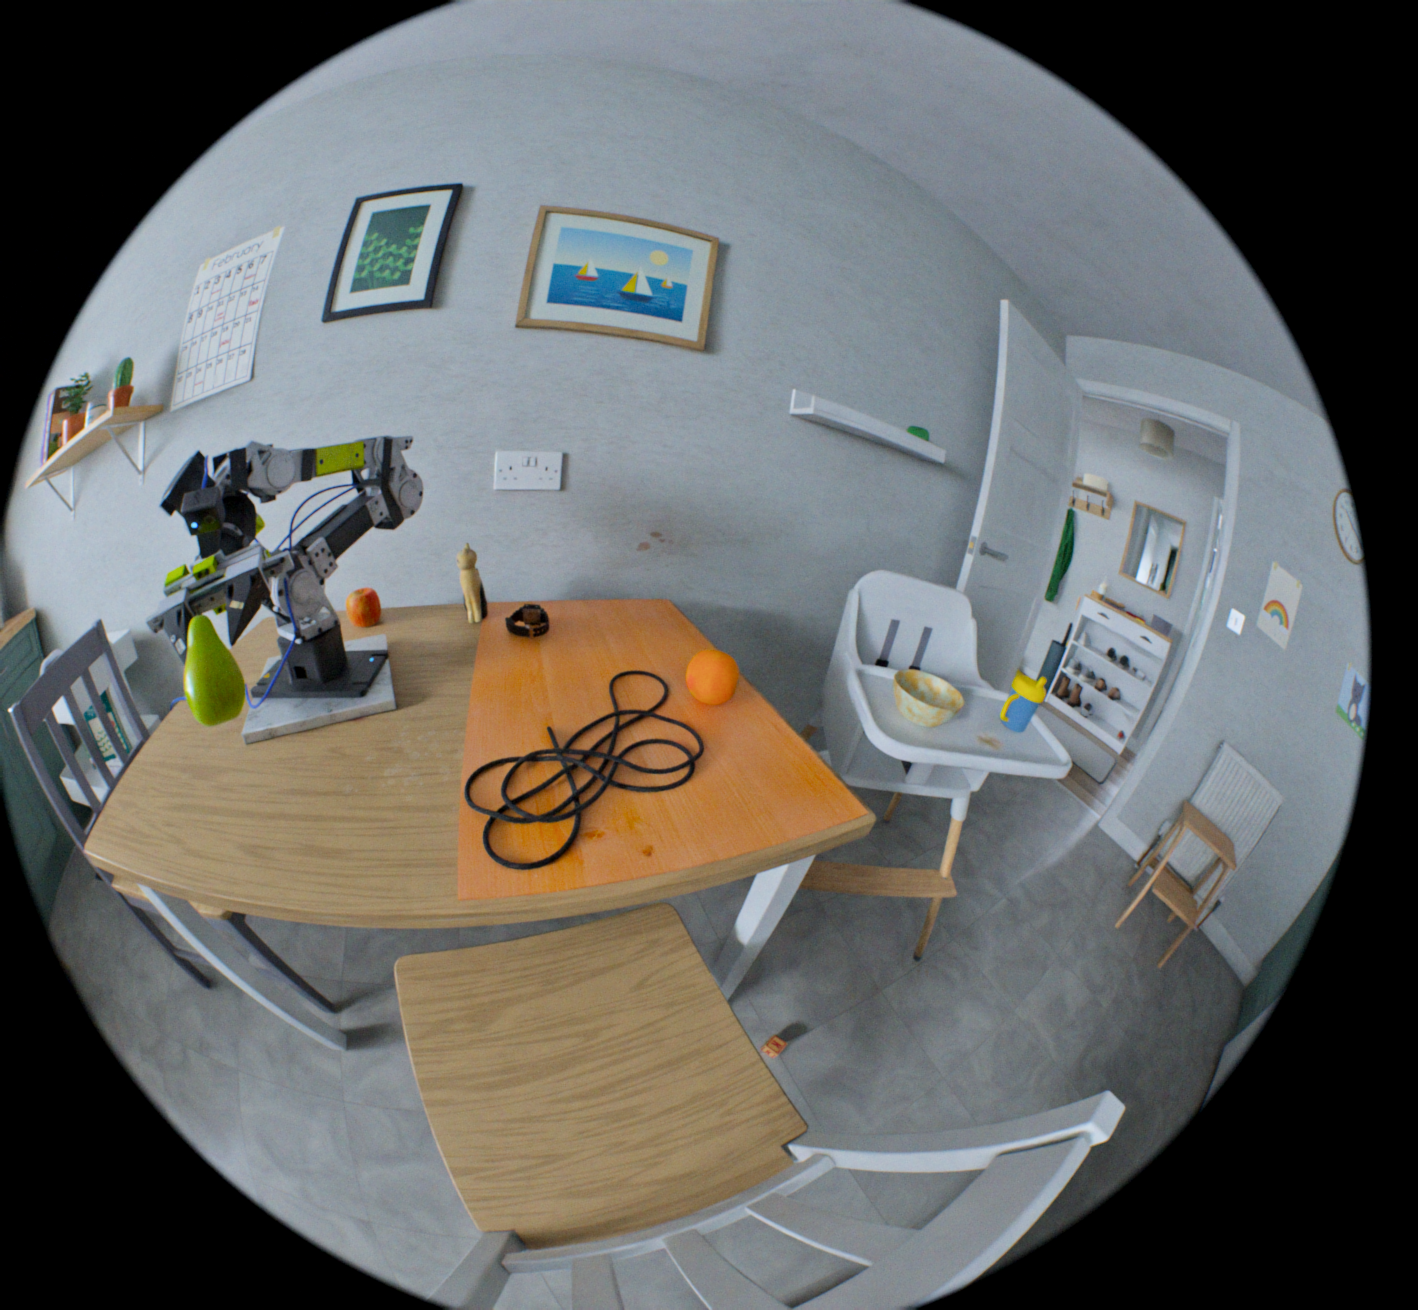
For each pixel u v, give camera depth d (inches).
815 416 35.64
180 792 9.04
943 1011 27.48
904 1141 5.57
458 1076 10.97
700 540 40.81
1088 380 43.26
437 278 21.23
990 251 32.16
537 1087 11.63
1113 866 40.70
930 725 23.80
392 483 19.83
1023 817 54.63
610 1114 11.01
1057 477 51.47
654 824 15.14
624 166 20.06
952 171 19.12
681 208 24.01
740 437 37.21
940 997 29.11
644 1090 12.41
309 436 23.10
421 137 11.03
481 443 29.79
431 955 16.61
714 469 37.91
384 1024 21.21
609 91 13.34
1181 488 51.95
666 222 24.55
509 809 14.62
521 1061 12.71
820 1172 6.61
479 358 26.31
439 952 16.94
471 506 31.87
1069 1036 18.76
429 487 29.74
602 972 18.24
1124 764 69.21
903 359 38.11
